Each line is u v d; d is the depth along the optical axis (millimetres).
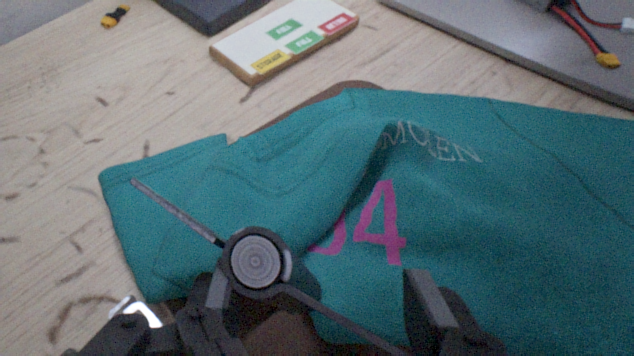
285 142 431
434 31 530
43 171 464
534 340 314
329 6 556
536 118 441
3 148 488
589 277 329
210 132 472
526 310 321
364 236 357
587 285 326
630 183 391
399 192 363
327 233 369
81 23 608
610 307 322
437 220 344
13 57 579
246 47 527
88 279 390
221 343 140
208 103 497
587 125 431
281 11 560
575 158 402
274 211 373
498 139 424
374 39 532
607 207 376
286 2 591
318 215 365
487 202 363
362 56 518
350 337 326
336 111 453
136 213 414
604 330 316
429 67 497
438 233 341
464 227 339
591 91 449
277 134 432
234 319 185
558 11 499
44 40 594
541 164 394
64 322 370
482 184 372
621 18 495
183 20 590
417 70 496
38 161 472
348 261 347
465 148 391
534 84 470
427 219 346
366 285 333
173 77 528
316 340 340
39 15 632
